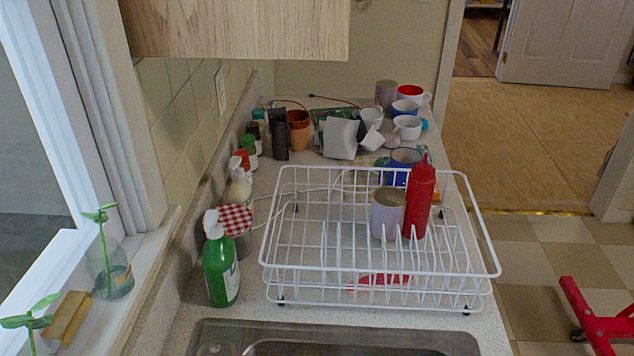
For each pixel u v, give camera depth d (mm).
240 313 823
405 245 971
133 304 614
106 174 650
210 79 1044
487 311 824
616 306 1940
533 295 1997
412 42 1920
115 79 577
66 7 516
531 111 3523
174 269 804
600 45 3663
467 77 4100
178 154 853
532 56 3819
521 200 2573
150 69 712
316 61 2000
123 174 659
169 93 796
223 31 604
